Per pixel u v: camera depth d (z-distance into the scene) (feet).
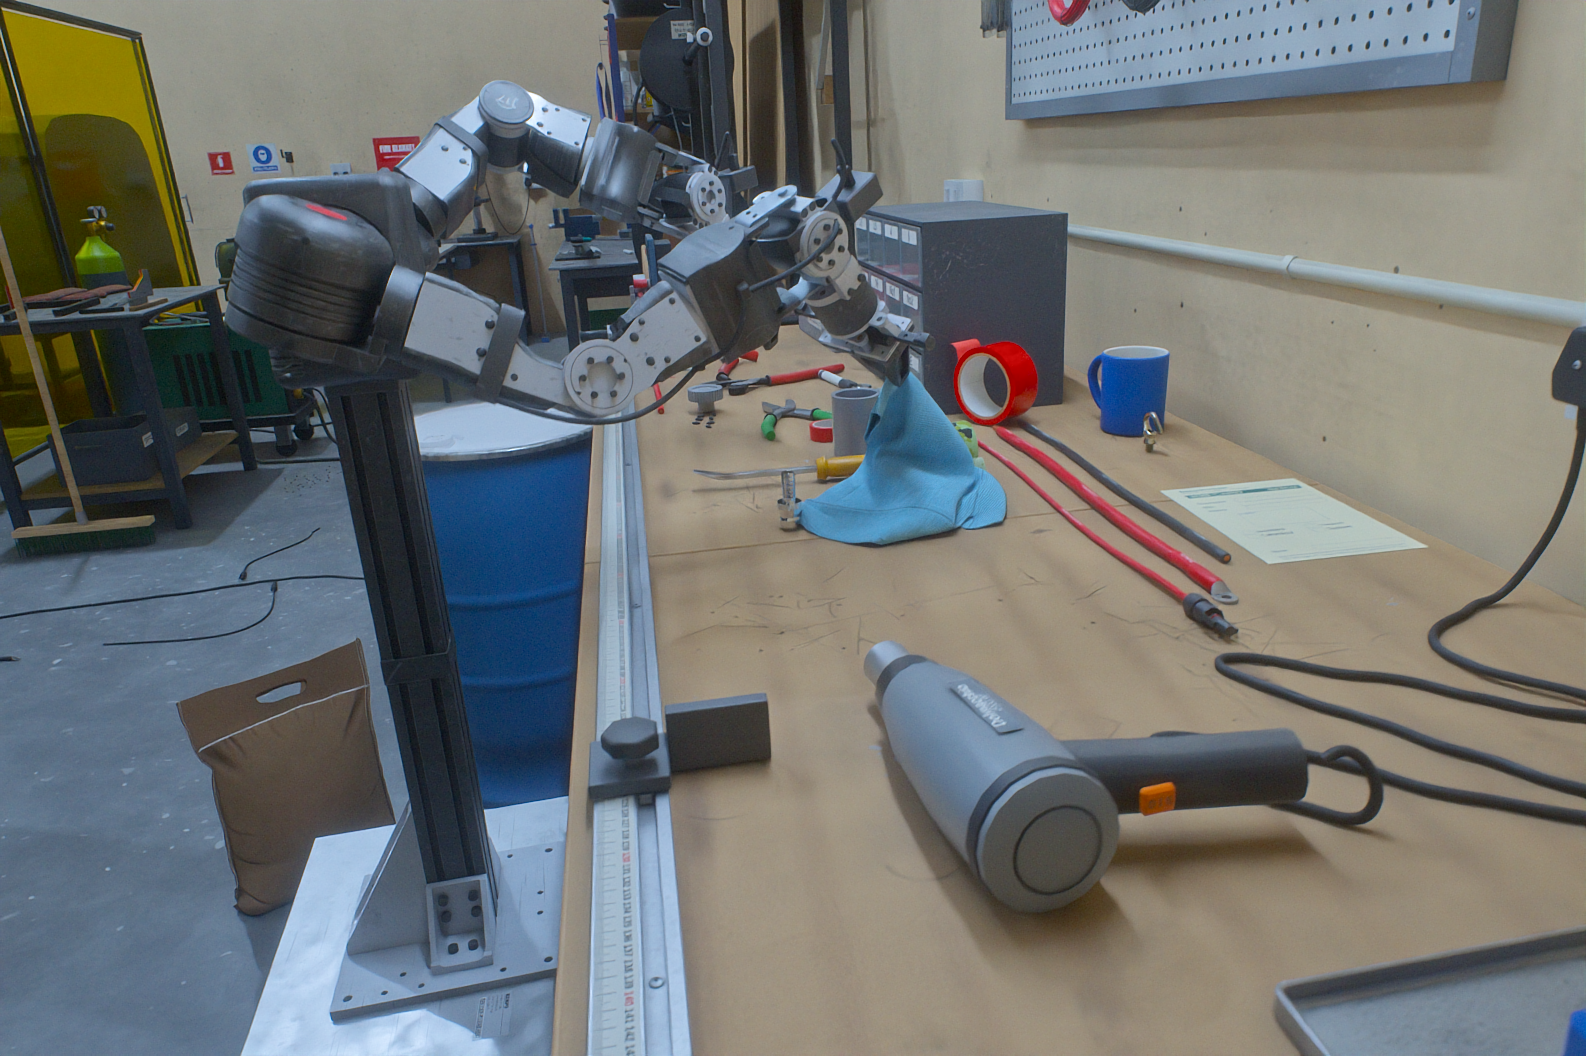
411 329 2.618
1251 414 4.184
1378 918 1.651
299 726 6.368
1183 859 1.807
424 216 3.591
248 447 15.761
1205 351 4.473
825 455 4.254
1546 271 2.775
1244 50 3.817
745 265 2.872
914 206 5.522
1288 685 2.346
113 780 7.892
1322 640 2.540
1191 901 1.708
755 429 4.697
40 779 7.952
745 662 2.581
